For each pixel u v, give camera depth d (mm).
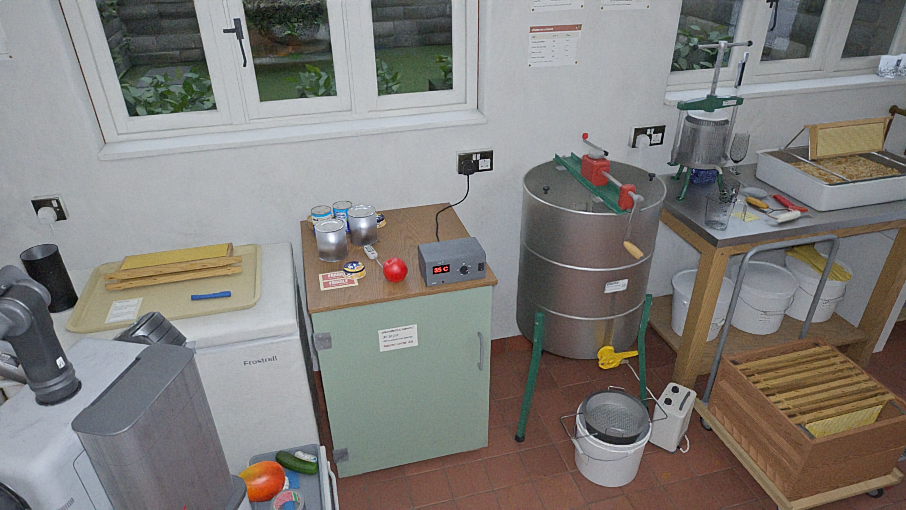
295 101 2224
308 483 1891
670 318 2845
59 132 1946
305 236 2192
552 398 2671
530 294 2229
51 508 873
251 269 2040
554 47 2228
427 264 1837
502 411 2607
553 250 2049
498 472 2323
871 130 2427
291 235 2344
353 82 2214
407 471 2333
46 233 2097
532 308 2245
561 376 2797
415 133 2262
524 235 2179
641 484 2262
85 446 857
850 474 2059
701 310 2324
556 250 2041
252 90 2161
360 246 2117
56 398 942
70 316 1769
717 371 2307
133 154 2015
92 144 1993
